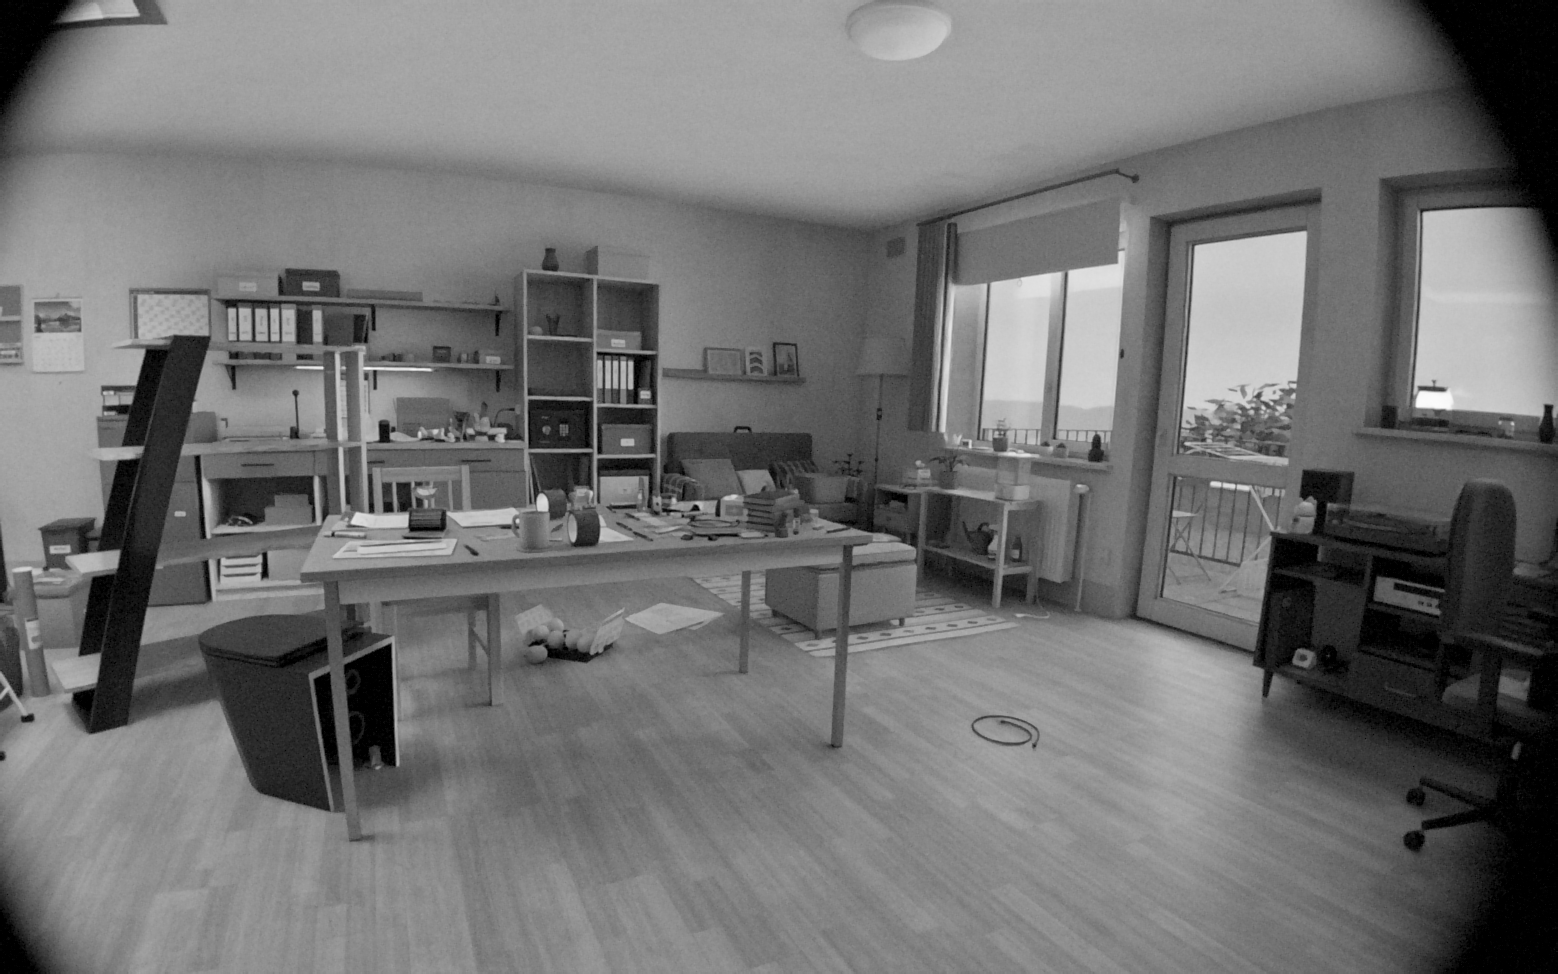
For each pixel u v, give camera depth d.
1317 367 2.996
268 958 1.371
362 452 2.955
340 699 1.753
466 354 4.558
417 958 1.425
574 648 3.193
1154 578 3.942
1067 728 2.630
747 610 3.066
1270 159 3.092
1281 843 1.861
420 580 1.805
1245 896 1.648
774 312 5.671
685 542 2.116
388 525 2.208
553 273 4.533
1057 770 2.317
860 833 1.960
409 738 2.404
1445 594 1.764
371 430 4.241
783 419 5.847
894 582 3.688
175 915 1.450
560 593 4.259
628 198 5.050
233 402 4.188
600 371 4.793
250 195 4.050
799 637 3.574
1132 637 3.707
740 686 2.957
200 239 3.969
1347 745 2.431
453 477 2.911
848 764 2.343
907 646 3.503
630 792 2.136
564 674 3.029
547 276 4.617
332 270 4.117
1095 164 3.950
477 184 4.610
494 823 1.943
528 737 2.458
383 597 1.772
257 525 3.937
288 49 2.676
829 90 3.180
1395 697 2.385
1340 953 1.410
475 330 4.748
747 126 3.666
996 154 3.915
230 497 4.232
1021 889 1.719
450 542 1.994
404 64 2.897
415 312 4.571
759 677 3.059
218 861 1.663
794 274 5.697
